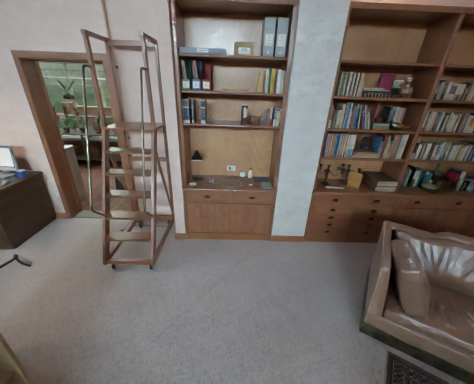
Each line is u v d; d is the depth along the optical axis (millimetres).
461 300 1853
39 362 1665
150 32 2427
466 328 1622
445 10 2045
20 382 1294
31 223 2952
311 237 3072
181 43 2321
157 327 1935
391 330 1799
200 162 3054
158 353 1749
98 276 2416
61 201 3297
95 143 5775
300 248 2961
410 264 1623
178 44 2201
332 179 3148
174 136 2462
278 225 2980
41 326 1907
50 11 2340
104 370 1634
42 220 3123
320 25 2046
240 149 2983
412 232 2064
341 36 2084
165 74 2203
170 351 1765
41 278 2364
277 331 1941
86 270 2486
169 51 2120
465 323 1656
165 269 2541
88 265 2554
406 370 1699
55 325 1919
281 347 1823
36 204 3020
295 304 2190
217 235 3040
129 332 1888
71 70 4785
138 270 2513
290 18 2171
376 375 1663
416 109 2543
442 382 1637
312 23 2039
